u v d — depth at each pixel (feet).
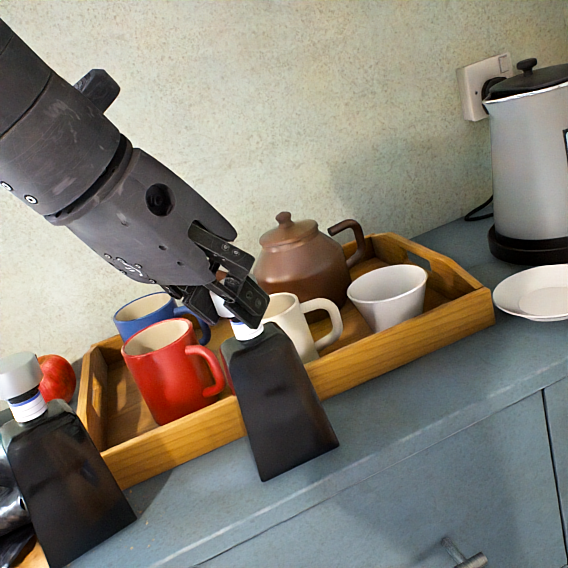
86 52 2.476
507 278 2.285
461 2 2.961
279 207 2.954
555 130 2.245
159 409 2.051
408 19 2.896
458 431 1.773
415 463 1.803
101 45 2.487
